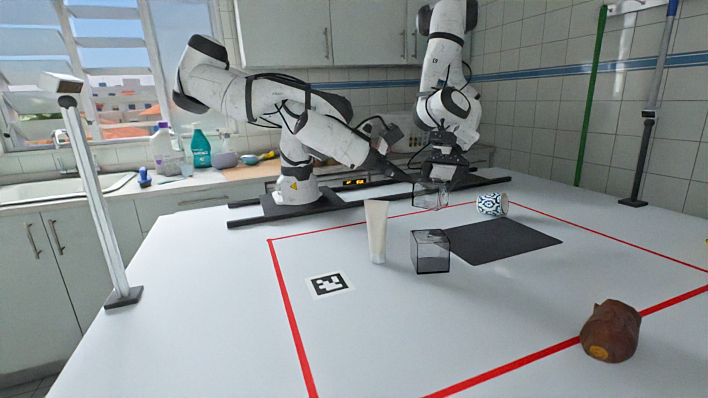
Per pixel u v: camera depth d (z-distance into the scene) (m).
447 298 0.665
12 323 1.483
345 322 0.609
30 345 1.531
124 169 1.970
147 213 1.571
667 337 0.536
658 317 0.583
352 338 0.568
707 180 1.237
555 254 0.817
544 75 1.796
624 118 1.466
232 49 2.033
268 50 1.810
